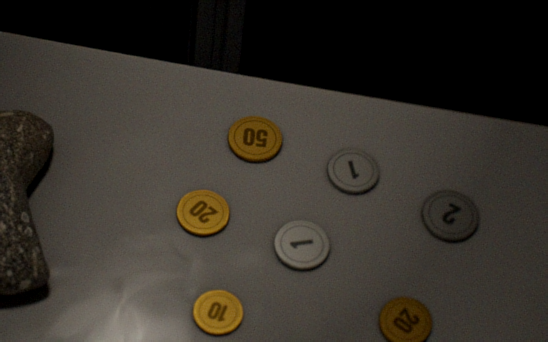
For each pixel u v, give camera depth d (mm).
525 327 396
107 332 399
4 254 401
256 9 1736
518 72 1640
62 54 499
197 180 450
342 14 1729
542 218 433
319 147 462
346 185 445
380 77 1635
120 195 444
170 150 461
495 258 420
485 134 466
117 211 439
